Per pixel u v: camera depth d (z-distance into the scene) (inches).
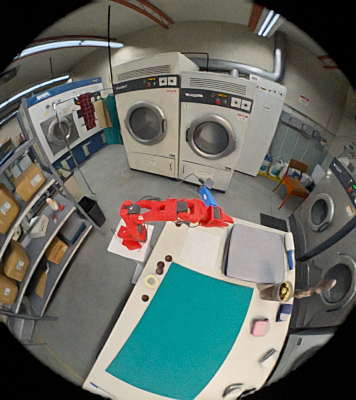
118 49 55.20
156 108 50.92
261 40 22.86
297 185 56.08
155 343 9.81
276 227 58.97
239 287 15.49
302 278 30.80
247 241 18.95
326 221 27.04
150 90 45.81
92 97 83.24
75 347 15.26
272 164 86.10
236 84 32.17
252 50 33.88
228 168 62.87
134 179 87.77
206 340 9.95
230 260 16.90
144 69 37.63
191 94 42.21
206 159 64.49
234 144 50.85
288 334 16.22
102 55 59.66
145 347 9.14
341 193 20.02
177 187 81.89
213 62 49.76
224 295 14.95
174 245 21.46
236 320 11.64
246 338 8.90
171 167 76.82
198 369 5.90
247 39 27.66
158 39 46.19
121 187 82.45
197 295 15.39
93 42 29.46
